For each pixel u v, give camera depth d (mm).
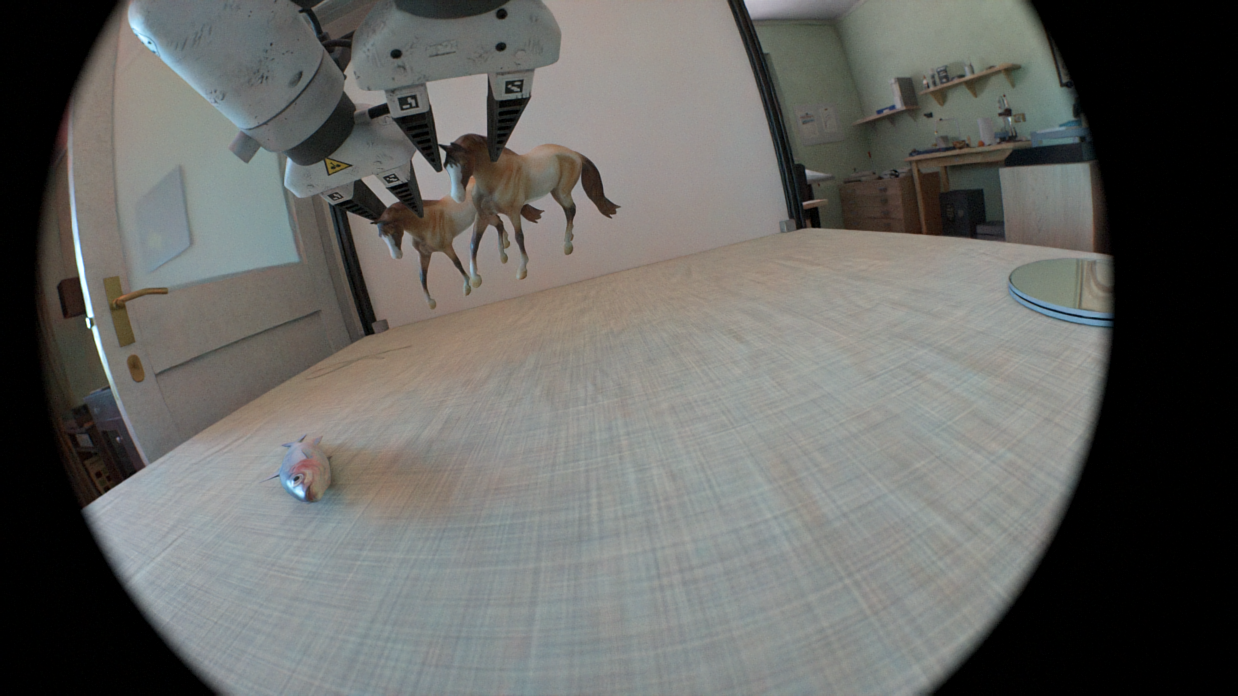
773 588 111
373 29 139
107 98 360
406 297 1127
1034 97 1253
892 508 120
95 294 362
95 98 328
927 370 203
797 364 289
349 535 197
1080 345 118
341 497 245
